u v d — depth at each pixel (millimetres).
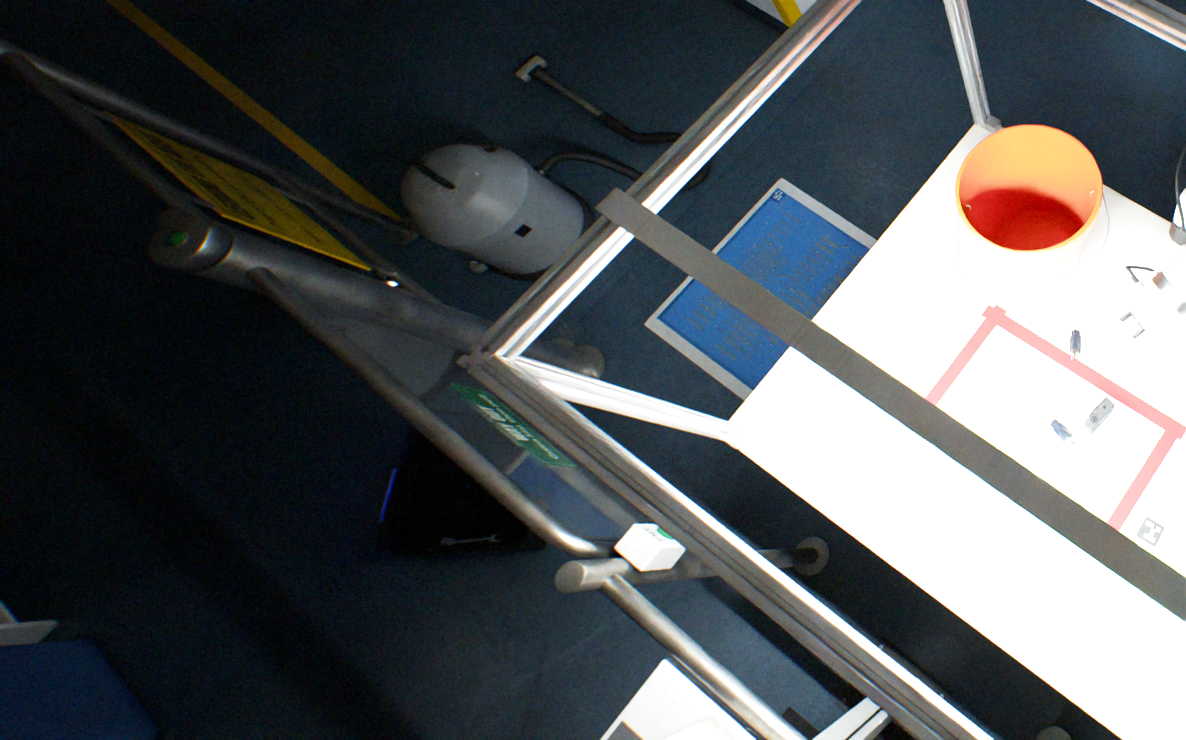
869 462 1270
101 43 2634
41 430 2110
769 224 2342
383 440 2095
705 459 2071
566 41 2629
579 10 2682
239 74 2580
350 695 1854
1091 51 2602
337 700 1850
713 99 2532
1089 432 1264
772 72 884
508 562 1971
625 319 2230
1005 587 1194
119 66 2596
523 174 2022
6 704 1648
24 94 2552
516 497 1129
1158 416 1298
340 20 2669
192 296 2264
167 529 2006
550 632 1906
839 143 2463
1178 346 1347
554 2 2696
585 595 1939
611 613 1922
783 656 1883
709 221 2354
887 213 2362
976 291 1389
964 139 1517
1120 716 1125
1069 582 1197
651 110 2516
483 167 1938
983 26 2646
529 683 1862
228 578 1959
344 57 2606
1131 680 1143
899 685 635
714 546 685
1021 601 1186
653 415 1049
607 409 952
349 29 2653
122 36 2646
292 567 1968
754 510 2018
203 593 1945
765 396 1315
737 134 2478
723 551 678
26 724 1641
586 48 2617
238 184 1656
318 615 1924
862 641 665
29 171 2435
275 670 1876
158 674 1873
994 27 2644
